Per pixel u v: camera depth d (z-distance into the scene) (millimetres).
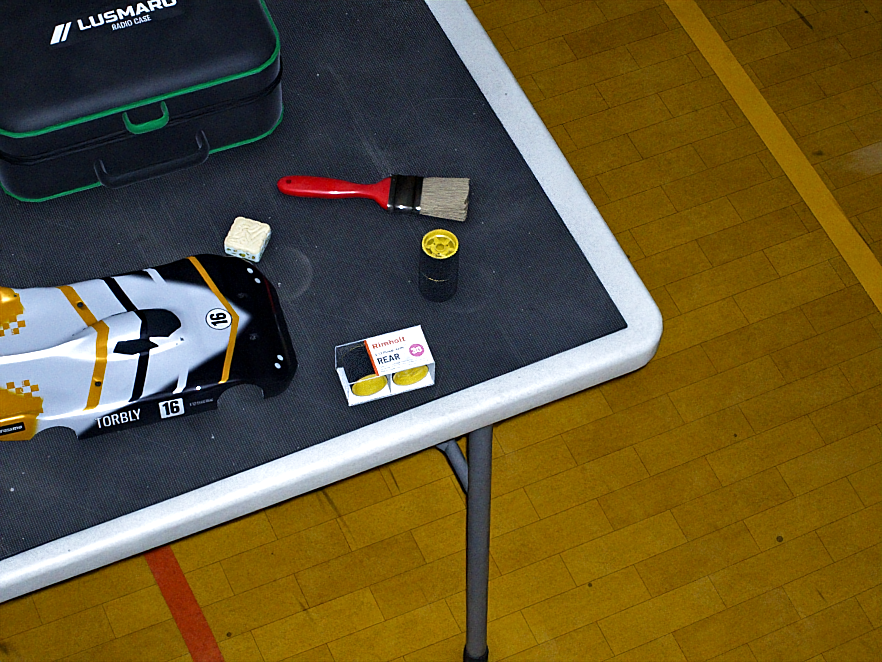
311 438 2068
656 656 2750
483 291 2183
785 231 3189
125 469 2040
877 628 2781
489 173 2279
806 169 3264
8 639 2732
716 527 2872
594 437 2955
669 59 3397
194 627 2754
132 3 2217
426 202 2234
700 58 3401
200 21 2203
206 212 2236
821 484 2918
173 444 2059
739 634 2772
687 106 3336
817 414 2989
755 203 3220
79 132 2153
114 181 2186
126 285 2117
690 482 2915
